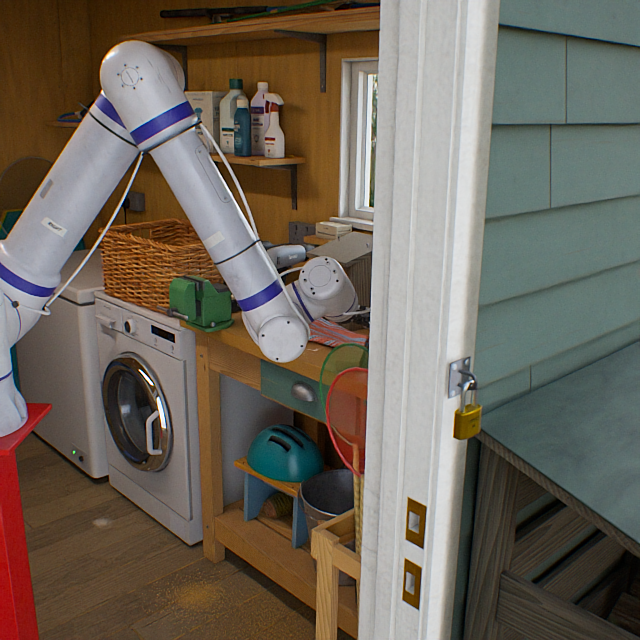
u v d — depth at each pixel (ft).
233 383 8.618
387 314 3.232
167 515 8.974
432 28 2.782
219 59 9.674
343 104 8.232
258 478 8.185
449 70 2.763
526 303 3.547
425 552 3.338
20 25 11.279
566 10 3.208
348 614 6.822
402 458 3.302
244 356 7.274
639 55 3.818
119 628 7.369
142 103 4.362
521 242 3.383
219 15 9.000
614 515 2.925
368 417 3.442
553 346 3.774
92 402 9.743
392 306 3.148
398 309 3.126
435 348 3.067
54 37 11.680
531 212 3.412
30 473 10.423
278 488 8.085
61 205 4.962
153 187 11.458
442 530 3.305
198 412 8.082
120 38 9.905
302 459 7.596
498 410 3.430
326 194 8.670
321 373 4.693
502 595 3.561
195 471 8.510
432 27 2.782
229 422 8.706
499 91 2.999
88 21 11.999
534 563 4.016
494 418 3.364
